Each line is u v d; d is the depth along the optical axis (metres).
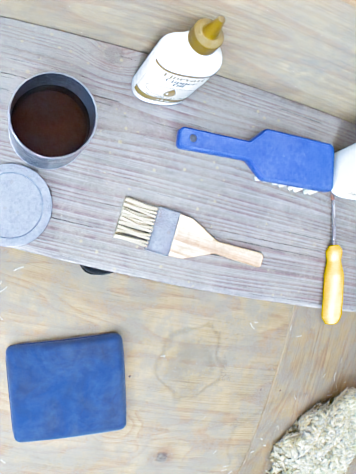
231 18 0.401
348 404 1.052
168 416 1.242
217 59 0.395
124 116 0.514
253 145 0.461
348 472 1.097
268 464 1.158
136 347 1.308
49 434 1.194
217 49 0.395
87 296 1.353
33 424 1.205
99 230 0.484
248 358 1.277
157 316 1.330
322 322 1.289
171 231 0.472
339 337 1.268
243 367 1.270
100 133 0.510
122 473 1.193
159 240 0.470
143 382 1.277
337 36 0.353
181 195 0.491
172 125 0.510
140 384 1.276
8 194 0.489
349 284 0.454
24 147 0.436
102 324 1.330
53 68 0.529
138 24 0.475
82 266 1.351
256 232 0.478
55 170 0.501
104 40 0.537
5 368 1.302
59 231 0.485
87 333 1.325
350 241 0.468
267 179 0.453
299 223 0.478
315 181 0.449
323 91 0.465
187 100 0.517
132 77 0.525
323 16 0.336
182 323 1.321
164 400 1.257
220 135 0.465
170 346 1.304
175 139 0.506
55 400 1.233
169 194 0.492
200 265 0.471
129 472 1.192
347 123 0.507
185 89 0.451
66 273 1.373
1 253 1.391
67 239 0.483
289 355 1.268
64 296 1.355
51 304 1.350
